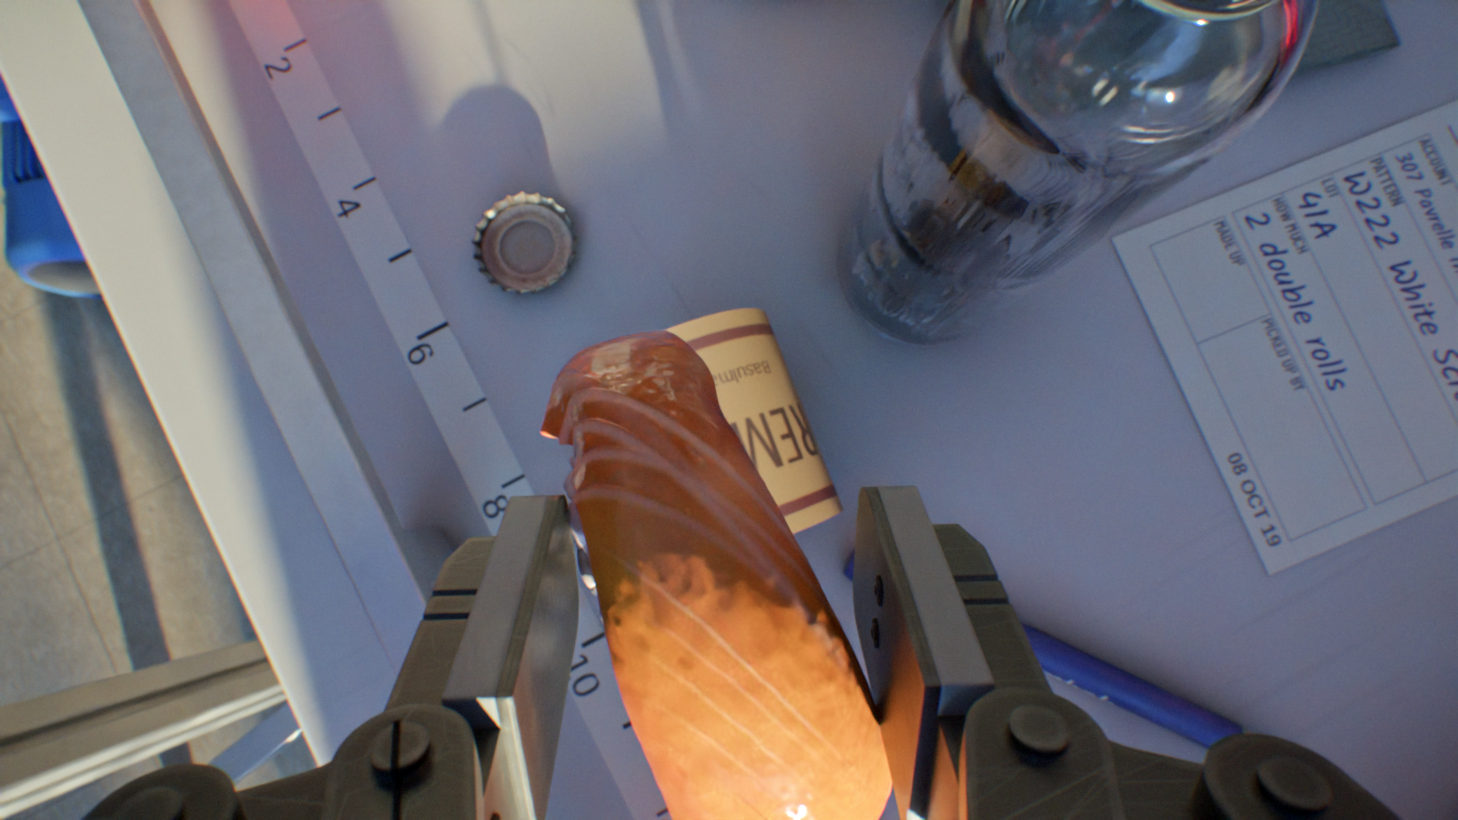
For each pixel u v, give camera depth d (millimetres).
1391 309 260
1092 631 249
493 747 81
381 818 69
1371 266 262
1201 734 237
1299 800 67
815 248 263
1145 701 237
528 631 89
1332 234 263
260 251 219
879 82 269
